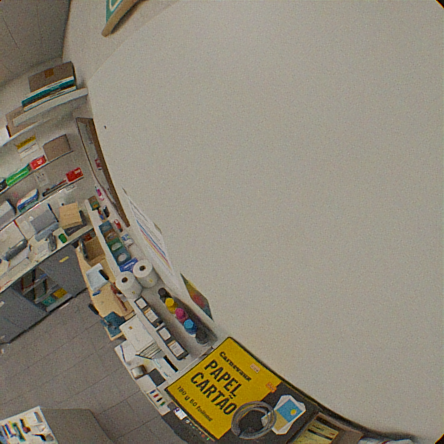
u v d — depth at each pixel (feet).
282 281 0.444
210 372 1.036
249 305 0.683
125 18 0.377
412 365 0.173
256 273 0.520
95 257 4.882
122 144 0.888
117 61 0.485
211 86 0.294
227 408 0.816
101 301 4.008
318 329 0.420
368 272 0.241
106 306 3.921
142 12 0.315
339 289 0.309
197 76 0.300
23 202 4.099
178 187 0.615
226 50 0.223
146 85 0.439
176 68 0.322
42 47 1.623
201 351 1.898
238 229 0.477
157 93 0.424
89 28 0.636
